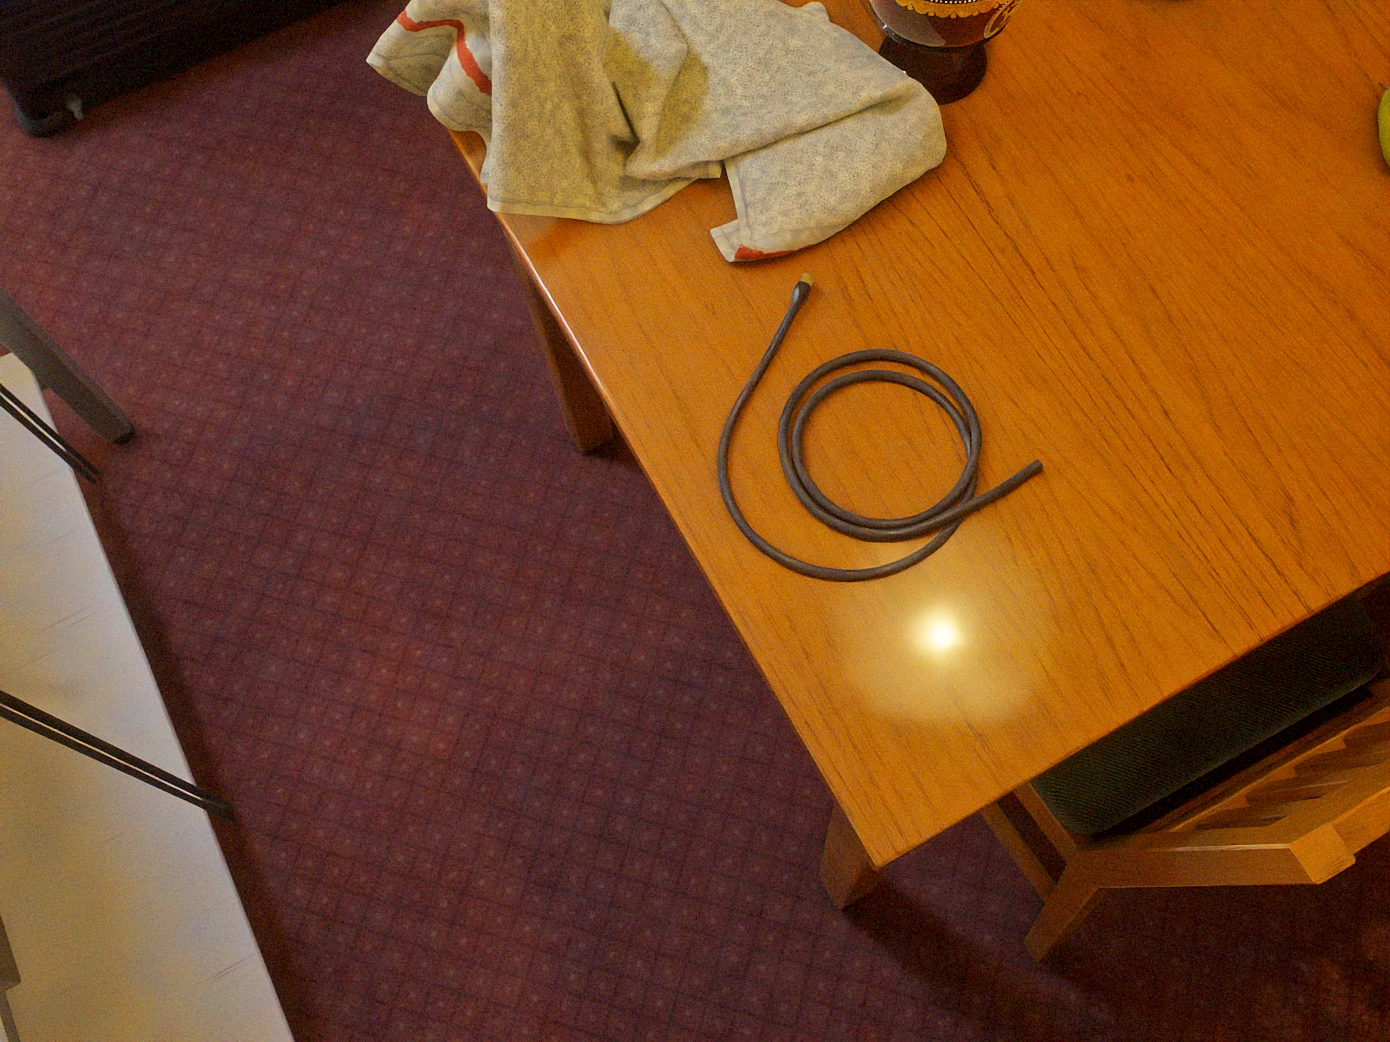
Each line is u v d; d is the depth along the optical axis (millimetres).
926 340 1069
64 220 2028
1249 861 882
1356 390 1041
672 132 1115
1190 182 1116
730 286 1093
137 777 972
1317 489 1012
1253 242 1093
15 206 2040
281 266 1986
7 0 1750
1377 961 1585
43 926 1420
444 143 2060
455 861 1656
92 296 1976
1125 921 1608
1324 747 1147
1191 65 1160
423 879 1650
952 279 1089
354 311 1954
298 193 2034
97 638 1536
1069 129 1140
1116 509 1010
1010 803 1663
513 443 1867
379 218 2013
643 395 1059
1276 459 1022
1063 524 1007
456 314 1947
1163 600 983
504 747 1707
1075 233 1102
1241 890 1618
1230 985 1579
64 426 1898
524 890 1641
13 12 1780
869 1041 1567
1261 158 1123
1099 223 1104
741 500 1023
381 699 1736
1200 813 1130
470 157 1149
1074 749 945
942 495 1019
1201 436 1031
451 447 1867
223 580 1805
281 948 1625
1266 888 1618
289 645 1767
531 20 1015
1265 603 980
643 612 1769
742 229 1102
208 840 1448
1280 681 1251
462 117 1079
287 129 2079
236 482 1858
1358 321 1063
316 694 1741
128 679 1517
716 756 1695
